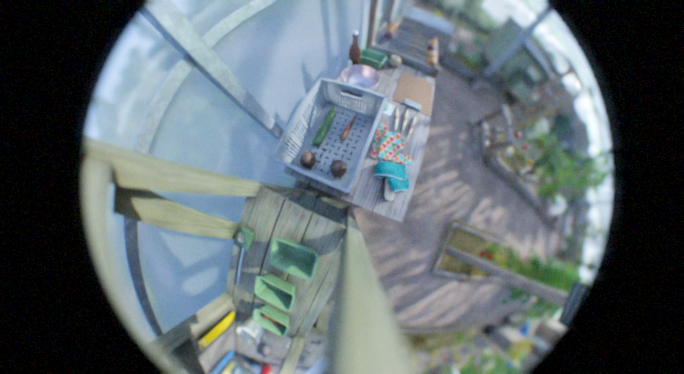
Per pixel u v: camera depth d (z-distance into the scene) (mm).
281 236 363
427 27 1140
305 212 373
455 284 1135
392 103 623
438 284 1156
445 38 1159
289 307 279
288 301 307
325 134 554
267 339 356
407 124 603
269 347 342
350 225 409
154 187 79
